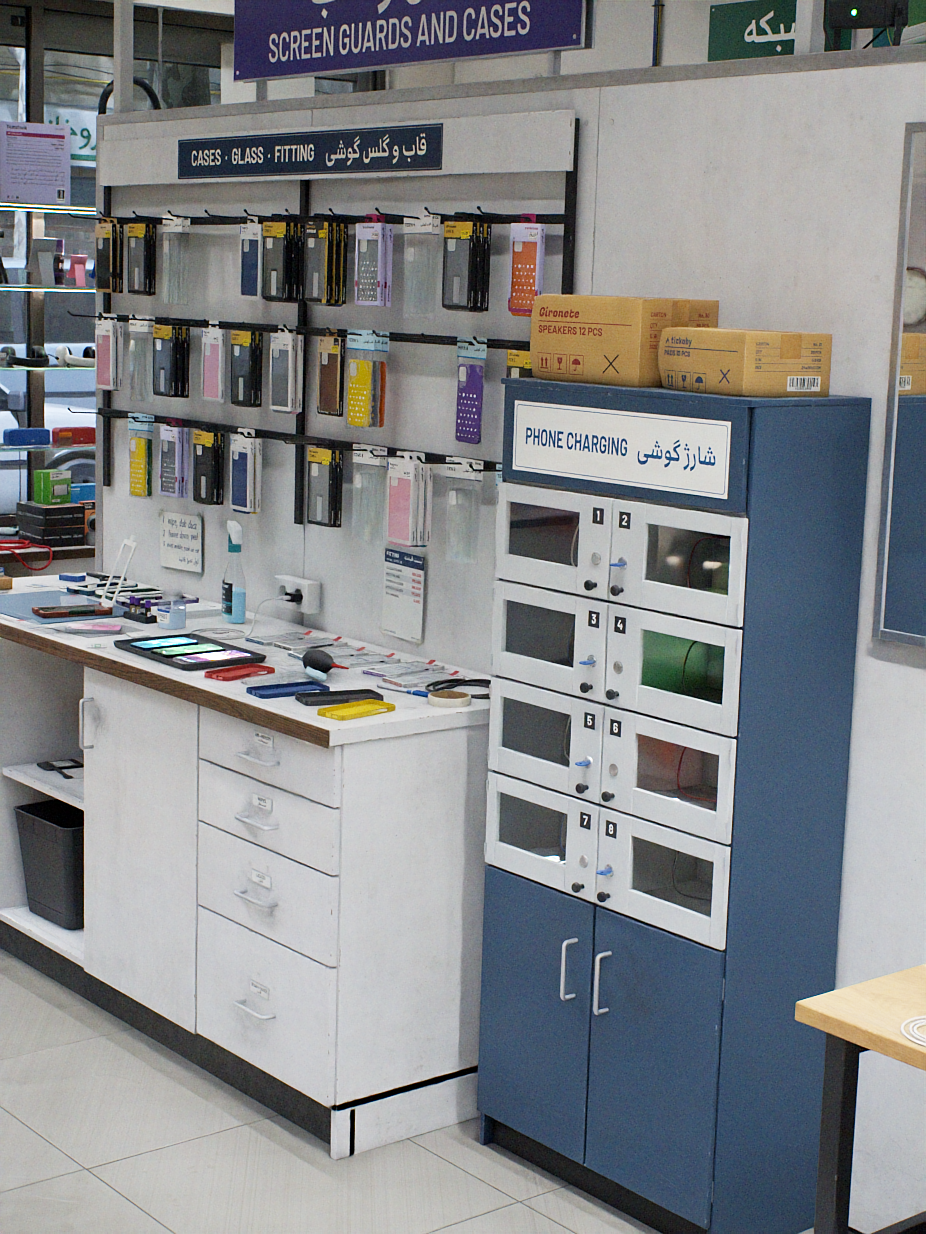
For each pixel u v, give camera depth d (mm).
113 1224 3718
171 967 4426
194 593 5386
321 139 4722
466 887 4131
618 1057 3744
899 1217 3662
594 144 4059
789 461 3439
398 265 4587
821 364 3509
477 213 4358
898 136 3473
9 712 5078
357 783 3913
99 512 5748
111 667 4475
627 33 7982
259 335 4950
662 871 3855
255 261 4941
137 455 5420
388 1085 4076
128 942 4568
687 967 3583
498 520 3890
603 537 3664
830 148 3591
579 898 3807
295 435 4895
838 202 3586
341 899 3930
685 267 3890
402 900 4028
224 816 4205
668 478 3525
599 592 3684
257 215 4748
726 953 3525
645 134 3945
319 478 4765
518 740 4004
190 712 4278
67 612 4975
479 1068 4072
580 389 3683
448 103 4404
